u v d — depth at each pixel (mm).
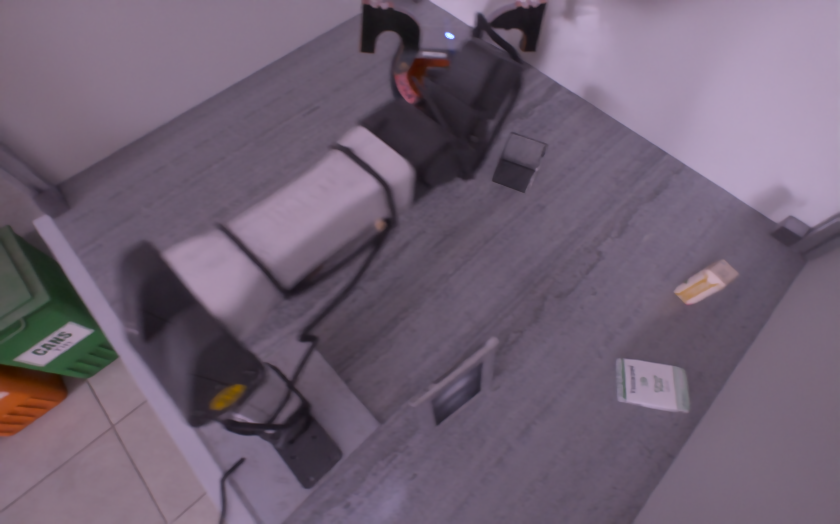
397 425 668
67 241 812
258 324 741
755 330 745
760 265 804
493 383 699
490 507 618
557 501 623
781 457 468
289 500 609
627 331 742
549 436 663
